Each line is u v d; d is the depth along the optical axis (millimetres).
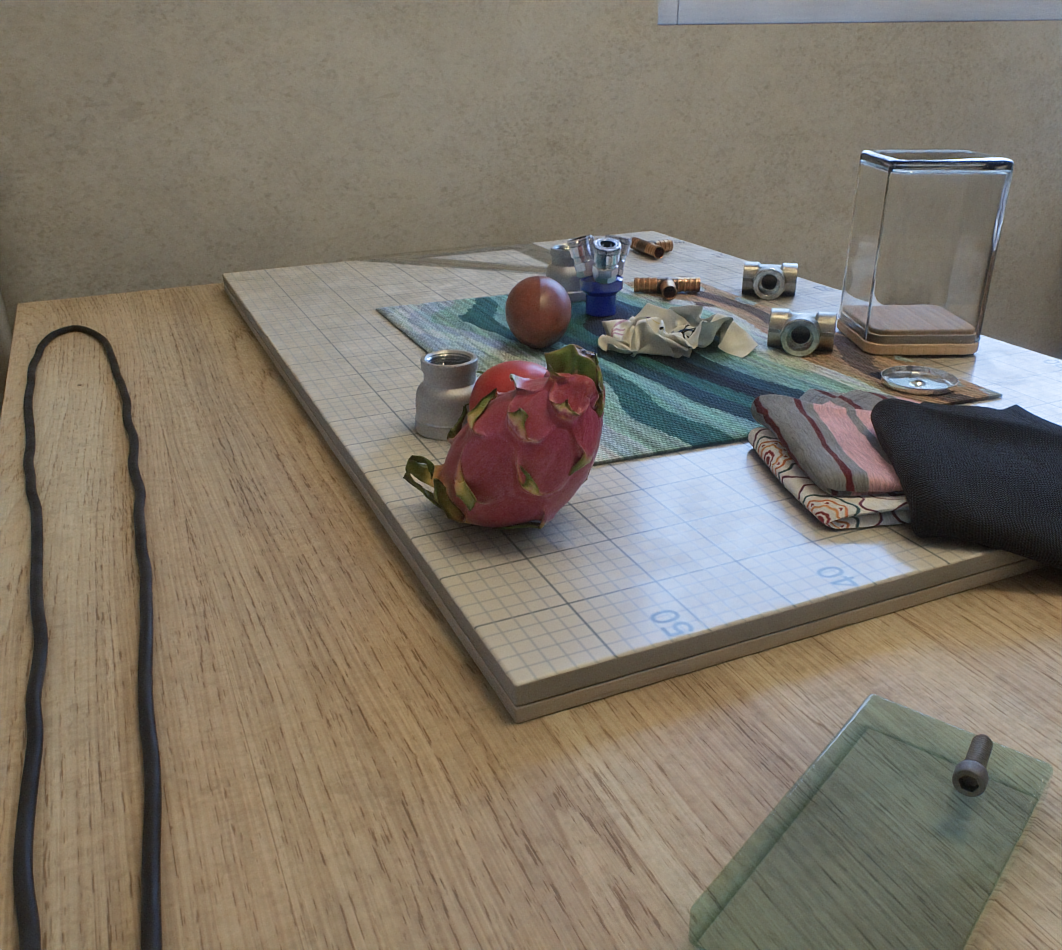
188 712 440
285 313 994
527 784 395
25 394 823
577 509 576
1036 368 802
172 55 1208
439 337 899
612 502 584
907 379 772
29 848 360
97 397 832
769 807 382
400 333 922
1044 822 373
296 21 1251
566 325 849
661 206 1571
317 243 1369
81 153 1208
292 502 639
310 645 488
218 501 642
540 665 433
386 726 430
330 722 433
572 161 1479
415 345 886
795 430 608
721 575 503
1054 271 2005
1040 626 495
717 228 1631
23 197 1201
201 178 1275
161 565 564
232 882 351
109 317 1072
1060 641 483
